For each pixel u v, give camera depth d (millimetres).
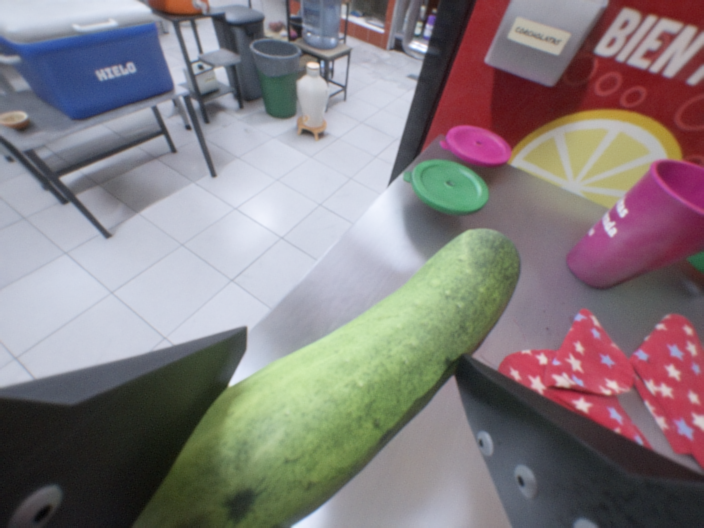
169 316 1078
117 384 51
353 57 2927
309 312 255
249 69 1945
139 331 1031
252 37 1834
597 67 386
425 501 186
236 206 1463
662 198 233
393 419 83
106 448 51
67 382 50
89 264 1160
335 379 81
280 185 1604
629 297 319
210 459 68
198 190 1494
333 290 272
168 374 63
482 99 486
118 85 1017
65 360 944
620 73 378
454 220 356
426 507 185
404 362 87
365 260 299
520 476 62
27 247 1168
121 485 55
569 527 52
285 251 1334
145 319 1059
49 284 1089
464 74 476
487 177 424
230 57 1640
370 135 2058
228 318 1105
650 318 305
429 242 327
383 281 286
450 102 517
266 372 89
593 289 319
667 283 341
